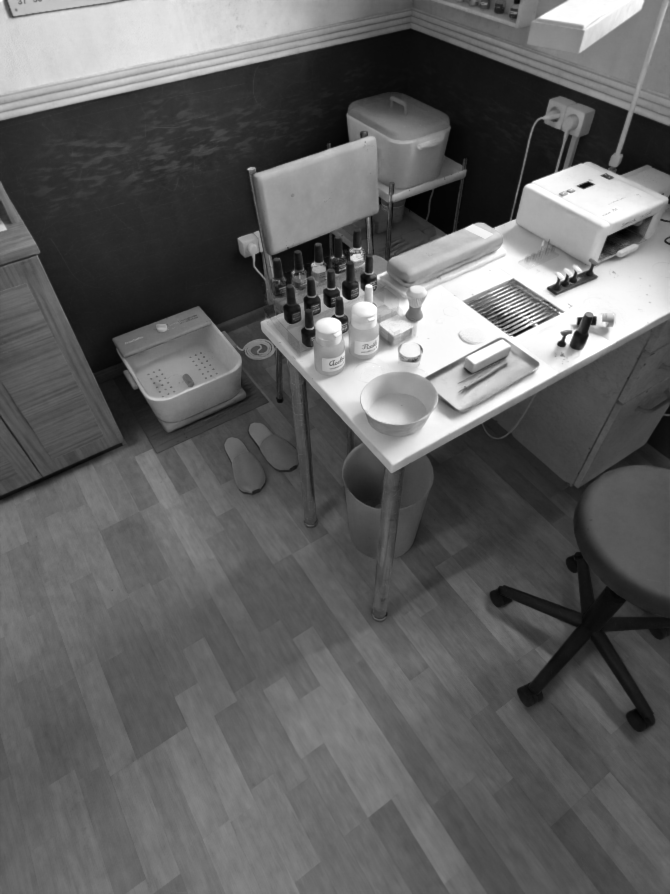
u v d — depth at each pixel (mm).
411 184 1870
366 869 1200
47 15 1410
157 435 1992
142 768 1329
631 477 1156
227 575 1645
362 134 1594
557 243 1321
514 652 1488
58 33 1444
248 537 1725
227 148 1876
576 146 1631
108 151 1684
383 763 1327
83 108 1579
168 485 1856
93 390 1700
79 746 1361
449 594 1596
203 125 1786
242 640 1521
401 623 1544
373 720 1388
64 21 1436
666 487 1138
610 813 1257
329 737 1365
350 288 1137
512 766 1319
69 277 1860
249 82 1780
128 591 1617
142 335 2037
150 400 1859
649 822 1245
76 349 1582
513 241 1365
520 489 1823
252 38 1703
